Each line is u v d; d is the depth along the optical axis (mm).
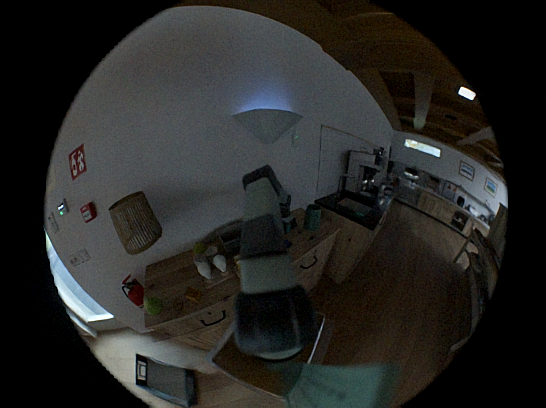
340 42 415
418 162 2753
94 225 259
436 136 1686
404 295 970
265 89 592
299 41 462
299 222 1002
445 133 1304
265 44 400
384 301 1008
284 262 199
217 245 774
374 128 1772
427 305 682
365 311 977
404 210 2963
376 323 815
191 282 521
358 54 488
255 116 546
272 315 141
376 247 1822
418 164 2777
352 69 779
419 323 557
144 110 291
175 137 456
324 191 1368
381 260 1566
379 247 1812
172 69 257
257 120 572
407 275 1206
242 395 328
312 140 988
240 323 129
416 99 846
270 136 689
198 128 506
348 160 1469
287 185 1022
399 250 1665
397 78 768
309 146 996
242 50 375
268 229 237
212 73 389
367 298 1109
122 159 315
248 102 584
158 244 577
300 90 715
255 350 115
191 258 660
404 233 2041
